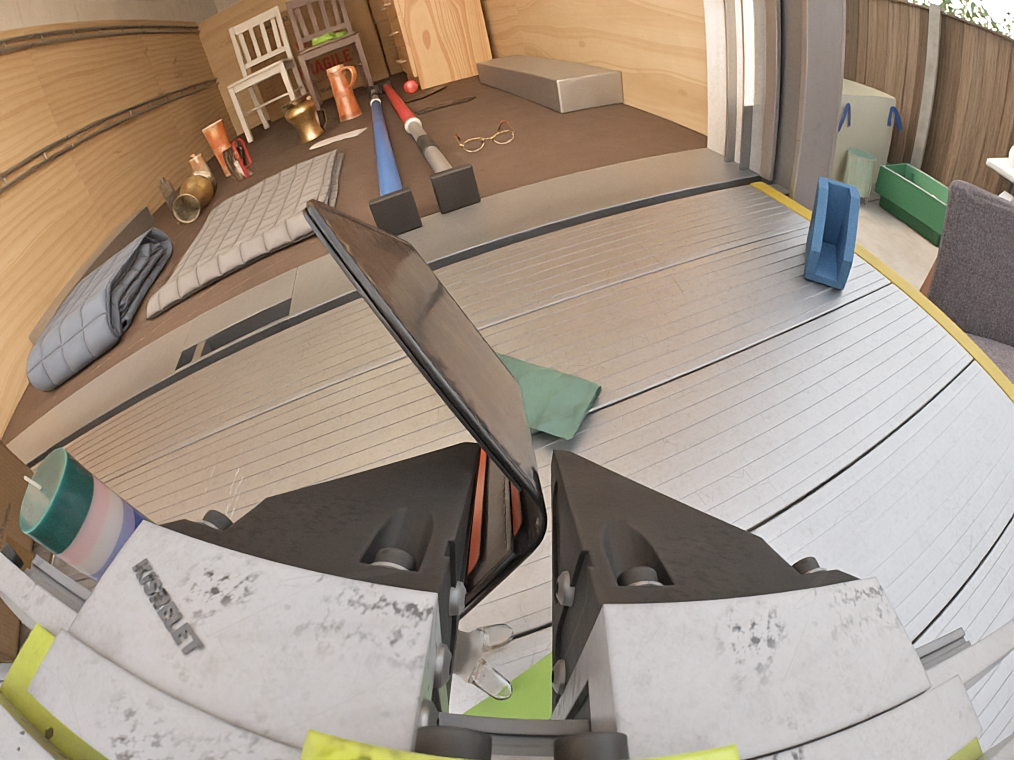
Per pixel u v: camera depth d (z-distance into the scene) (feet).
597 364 1.348
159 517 1.204
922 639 0.588
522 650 0.832
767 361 1.236
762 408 1.125
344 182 3.116
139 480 1.345
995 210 1.837
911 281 5.316
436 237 2.089
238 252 2.351
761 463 1.020
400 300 0.275
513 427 0.337
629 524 0.222
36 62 2.022
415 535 0.204
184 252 3.139
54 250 3.094
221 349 1.829
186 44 6.823
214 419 1.501
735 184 2.124
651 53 2.700
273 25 6.818
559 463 0.320
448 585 0.200
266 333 1.872
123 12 3.835
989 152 4.489
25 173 2.342
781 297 1.416
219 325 1.995
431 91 5.469
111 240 3.840
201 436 1.449
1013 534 0.620
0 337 2.141
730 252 1.641
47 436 1.756
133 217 4.374
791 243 1.634
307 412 1.429
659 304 1.489
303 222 2.375
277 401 1.497
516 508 0.327
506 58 4.995
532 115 3.487
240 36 6.683
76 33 2.682
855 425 1.019
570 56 3.912
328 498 0.214
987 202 1.859
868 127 6.438
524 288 1.675
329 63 8.633
